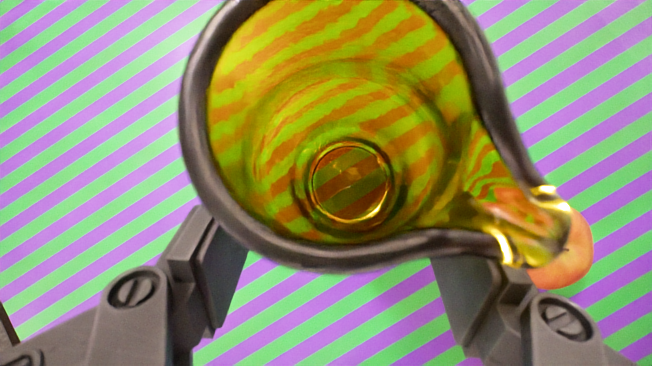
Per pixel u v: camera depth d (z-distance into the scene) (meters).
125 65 0.316
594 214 0.270
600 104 0.275
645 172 0.268
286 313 0.287
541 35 0.283
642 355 0.260
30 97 0.323
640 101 0.272
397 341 0.277
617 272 0.265
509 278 0.065
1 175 0.320
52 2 0.327
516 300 0.067
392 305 0.280
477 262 0.074
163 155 0.307
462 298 0.081
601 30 0.278
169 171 0.305
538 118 0.279
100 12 0.322
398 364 0.276
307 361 0.283
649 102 0.271
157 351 0.051
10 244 0.315
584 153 0.273
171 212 0.302
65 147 0.316
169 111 0.309
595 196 0.271
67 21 0.324
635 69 0.274
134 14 0.318
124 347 0.052
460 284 0.083
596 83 0.276
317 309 0.285
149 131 0.309
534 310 0.061
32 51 0.326
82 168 0.313
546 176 0.275
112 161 0.311
